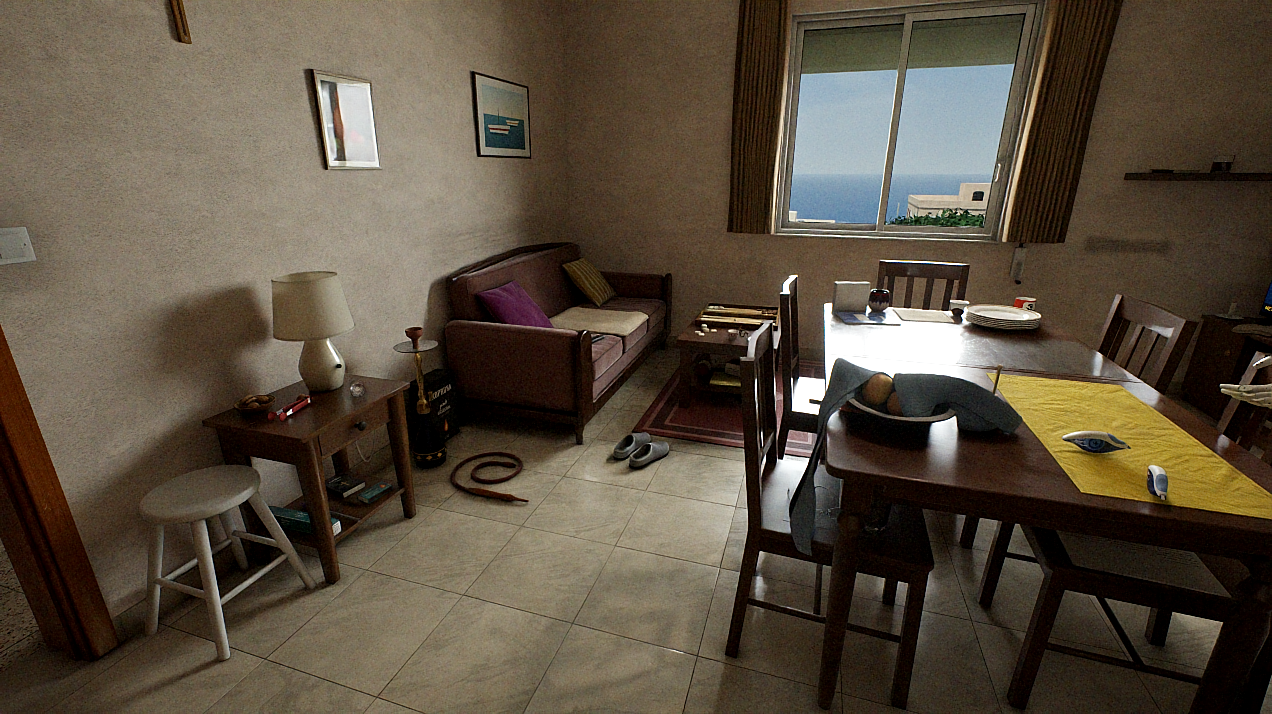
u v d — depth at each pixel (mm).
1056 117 3208
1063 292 3542
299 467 1763
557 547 2099
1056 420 1386
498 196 3410
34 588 1575
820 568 1683
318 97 2117
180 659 1619
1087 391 1567
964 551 2077
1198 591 1250
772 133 3692
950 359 1834
